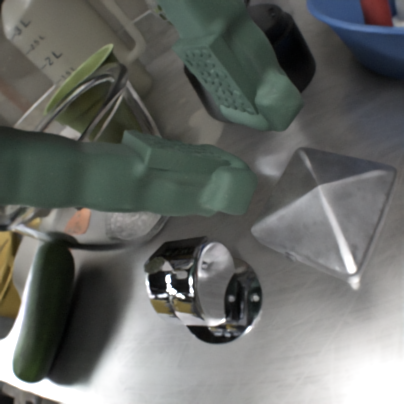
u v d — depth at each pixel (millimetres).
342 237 134
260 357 141
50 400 1289
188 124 309
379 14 167
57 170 61
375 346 111
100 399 176
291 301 150
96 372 192
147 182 78
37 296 219
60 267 241
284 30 210
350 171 149
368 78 203
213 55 70
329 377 115
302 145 206
